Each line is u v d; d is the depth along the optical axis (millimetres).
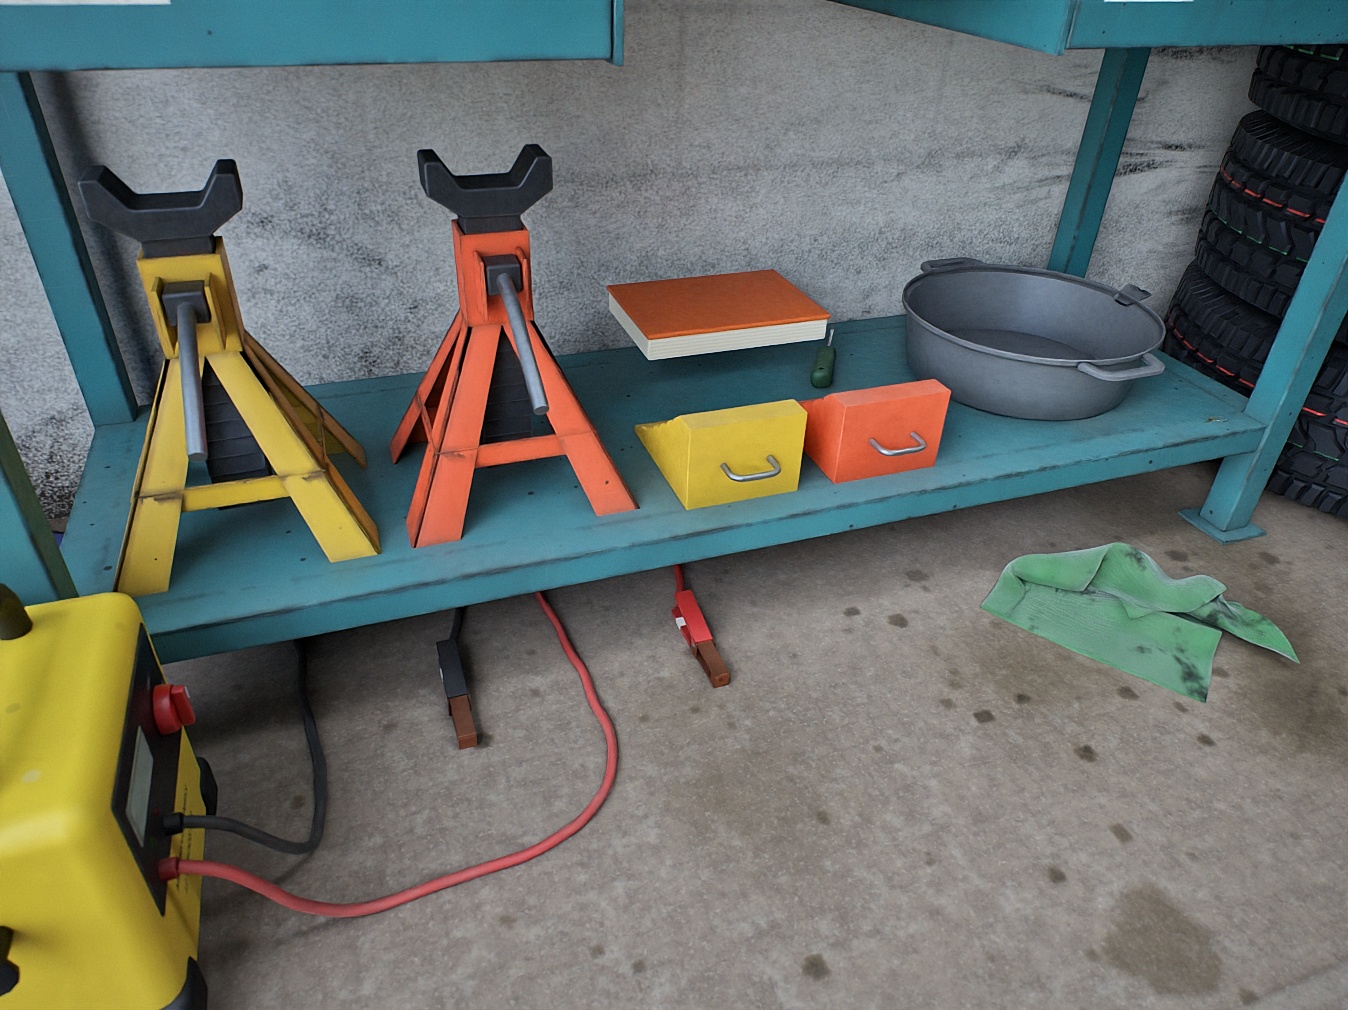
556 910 886
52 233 1097
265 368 1037
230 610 936
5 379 1256
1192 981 848
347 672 1139
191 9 649
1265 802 1020
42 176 1063
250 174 1223
